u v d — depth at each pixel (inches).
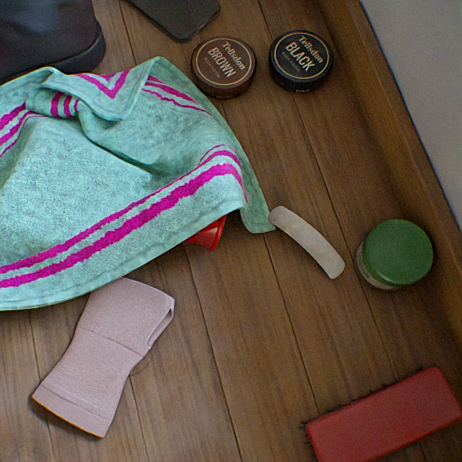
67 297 20.16
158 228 19.09
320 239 22.14
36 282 20.84
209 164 18.26
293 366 21.33
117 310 21.21
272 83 25.39
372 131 24.24
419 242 21.11
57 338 21.35
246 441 20.40
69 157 21.29
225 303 22.02
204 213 18.26
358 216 23.42
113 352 20.77
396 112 21.94
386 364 21.49
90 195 21.14
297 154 24.27
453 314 21.20
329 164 24.15
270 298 22.15
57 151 21.31
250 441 20.40
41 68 23.24
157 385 20.94
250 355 21.40
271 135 24.52
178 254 22.62
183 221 18.68
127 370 20.76
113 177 21.50
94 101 23.14
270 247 22.85
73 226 20.62
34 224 20.40
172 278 22.29
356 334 21.82
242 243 22.85
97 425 20.00
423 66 20.23
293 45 24.88
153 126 23.02
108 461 20.02
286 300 22.16
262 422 20.63
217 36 24.91
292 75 24.38
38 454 20.02
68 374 20.46
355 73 24.46
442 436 20.70
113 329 21.02
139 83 23.76
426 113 20.85
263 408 20.79
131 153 22.27
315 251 22.00
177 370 21.14
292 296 22.22
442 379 19.83
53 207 20.69
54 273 20.70
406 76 21.62
